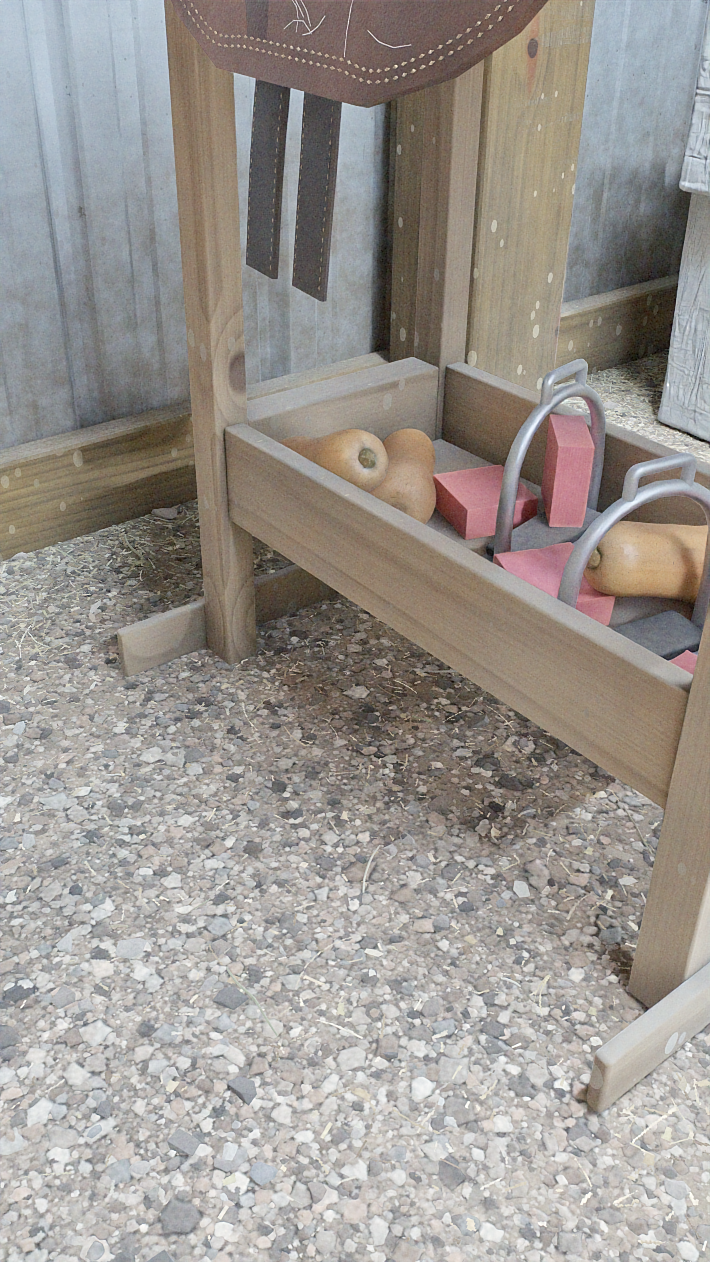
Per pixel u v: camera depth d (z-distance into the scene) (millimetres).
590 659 648
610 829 839
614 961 736
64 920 758
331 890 784
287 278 1270
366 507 773
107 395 1194
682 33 1494
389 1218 592
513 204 1186
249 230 565
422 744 919
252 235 564
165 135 1108
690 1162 620
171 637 994
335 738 924
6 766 889
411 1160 619
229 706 958
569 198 1234
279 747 913
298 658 1018
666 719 617
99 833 828
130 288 1155
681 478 684
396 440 924
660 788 638
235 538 942
